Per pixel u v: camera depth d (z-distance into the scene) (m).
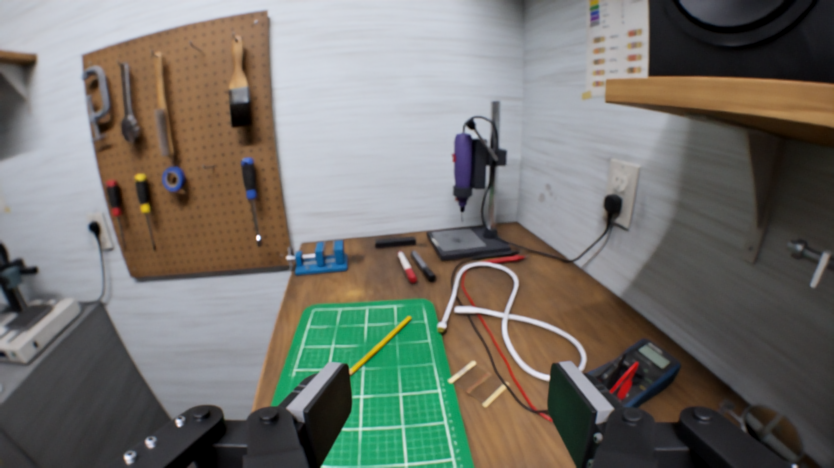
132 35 0.522
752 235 0.276
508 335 0.472
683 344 0.393
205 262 0.770
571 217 0.694
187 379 0.911
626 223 0.513
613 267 0.565
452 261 0.719
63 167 0.568
